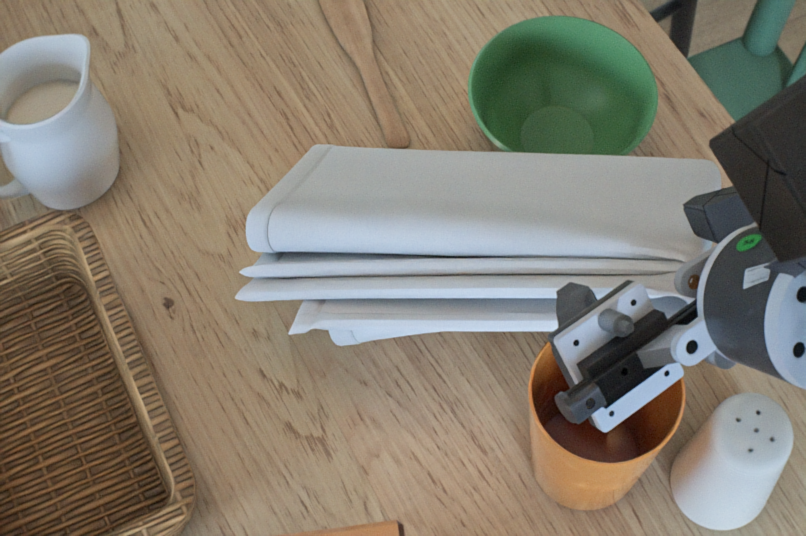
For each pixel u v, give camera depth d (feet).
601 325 1.563
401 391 2.209
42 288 2.277
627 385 1.569
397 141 2.429
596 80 2.427
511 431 2.166
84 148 2.260
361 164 2.212
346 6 2.604
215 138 2.477
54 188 2.301
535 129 2.439
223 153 2.459
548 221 1.925
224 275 2.330
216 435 2.179
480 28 2.587
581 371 1.567
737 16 5.681
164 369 2.242
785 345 1.374
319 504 2.114
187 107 2.516
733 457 1.859
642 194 2.011
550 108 2.461
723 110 2.473
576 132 2.433
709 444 1.892
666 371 1.617
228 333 2.273
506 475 2.128
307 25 2.606
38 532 2.072
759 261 1.435
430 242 1.974
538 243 1.906
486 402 2.194
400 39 2.579
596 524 2.080
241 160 2.450
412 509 2.105
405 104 2.500
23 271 2.219
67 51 2.257
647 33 2.570
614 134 2.388
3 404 2.189
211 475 2.144
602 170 2.081
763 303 1.395
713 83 3.682
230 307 2.298
